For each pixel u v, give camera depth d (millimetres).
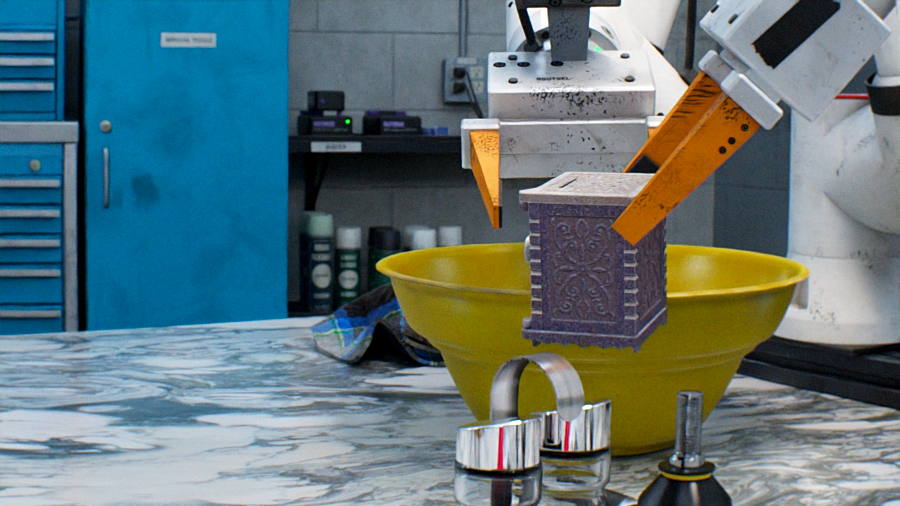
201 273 3282
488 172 855
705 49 4149
